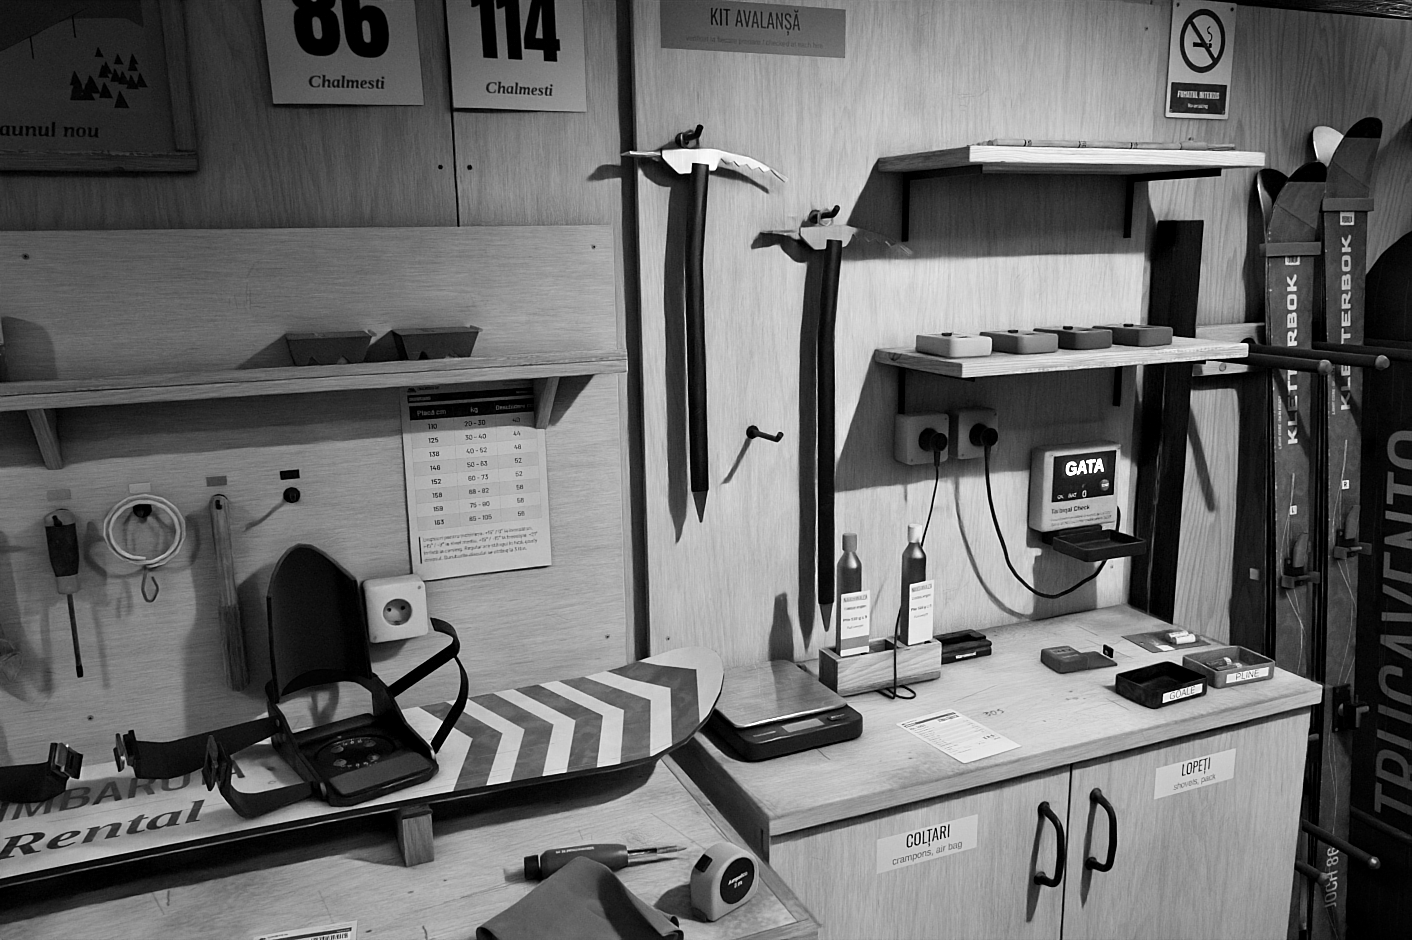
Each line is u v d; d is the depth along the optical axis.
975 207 1.837
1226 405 2.183
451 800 1.465
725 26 1.611
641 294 1.638
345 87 1.446
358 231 1.466
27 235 1.321
